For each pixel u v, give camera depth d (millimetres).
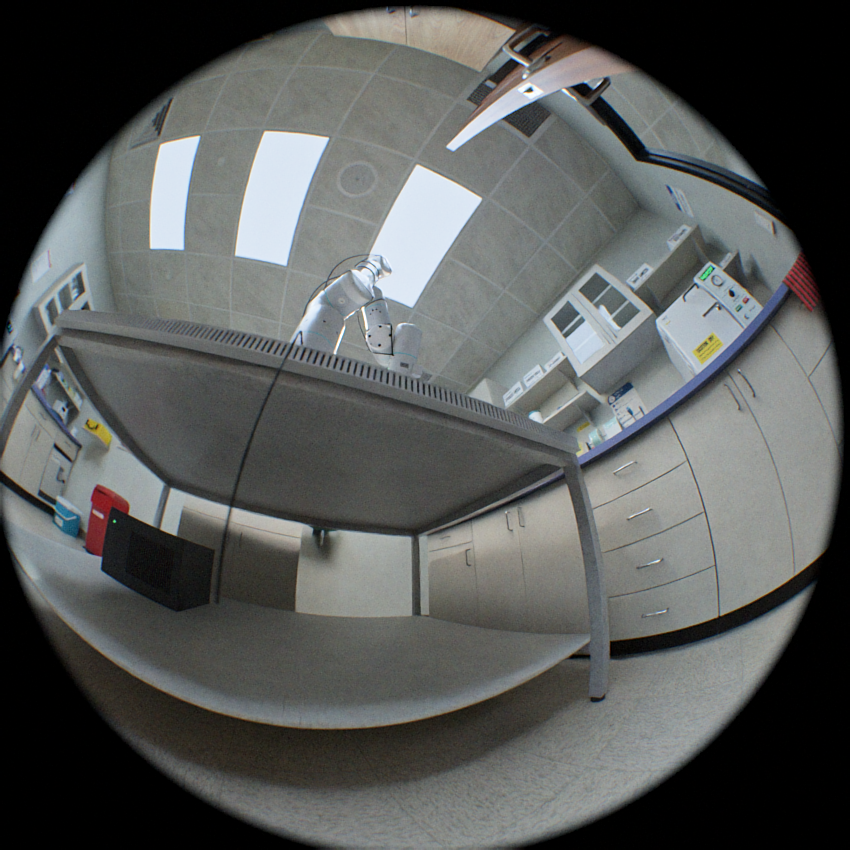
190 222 940
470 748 228
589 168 781
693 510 428
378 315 910
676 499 501
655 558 505
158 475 872
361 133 757
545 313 2010
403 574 2159
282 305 1925
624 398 1214
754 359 224
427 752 226
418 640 718
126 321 221
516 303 2006
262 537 1309
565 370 1578
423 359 2620
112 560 292
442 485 910
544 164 880
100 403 371
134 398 413
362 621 1050
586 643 399
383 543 2242
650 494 603
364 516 1303
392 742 266
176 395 436
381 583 2018
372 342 809
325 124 636
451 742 262
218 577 156
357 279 613
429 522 1433
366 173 1047
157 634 191
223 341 325
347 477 838
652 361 1033
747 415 271
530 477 837
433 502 1087
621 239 1159
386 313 933
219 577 157
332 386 433
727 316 330
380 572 2073
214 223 1061
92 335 175
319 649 518
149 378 368
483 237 1503
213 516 1191
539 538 1019
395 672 410
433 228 1455
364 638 717
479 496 1040
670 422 633
